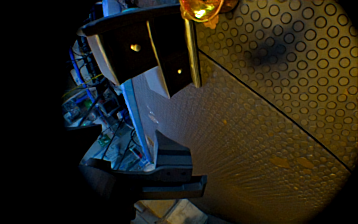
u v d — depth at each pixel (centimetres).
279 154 41.1
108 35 19.7
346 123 24.7
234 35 28.7
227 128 49.0
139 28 23.7
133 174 9.4
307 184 41.3
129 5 39.9
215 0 21.6
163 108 71.8
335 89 23.0
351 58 18.9
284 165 42.5
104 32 18.9
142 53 26.1
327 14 17.9
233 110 41.9
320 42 20.7
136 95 86.2
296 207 53.6
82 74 269.7
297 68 25.2
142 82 69.2
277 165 44.6
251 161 52.2
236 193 83.6
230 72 35.6
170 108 66.8
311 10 18.9
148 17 22.9
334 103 24.3
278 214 68.5
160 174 10.0
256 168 53.1
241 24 26.6
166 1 33.2
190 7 23.6
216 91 41.5
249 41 27.6
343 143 27.1
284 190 51.0
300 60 24.1
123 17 19.2
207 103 47.4
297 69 25.3
